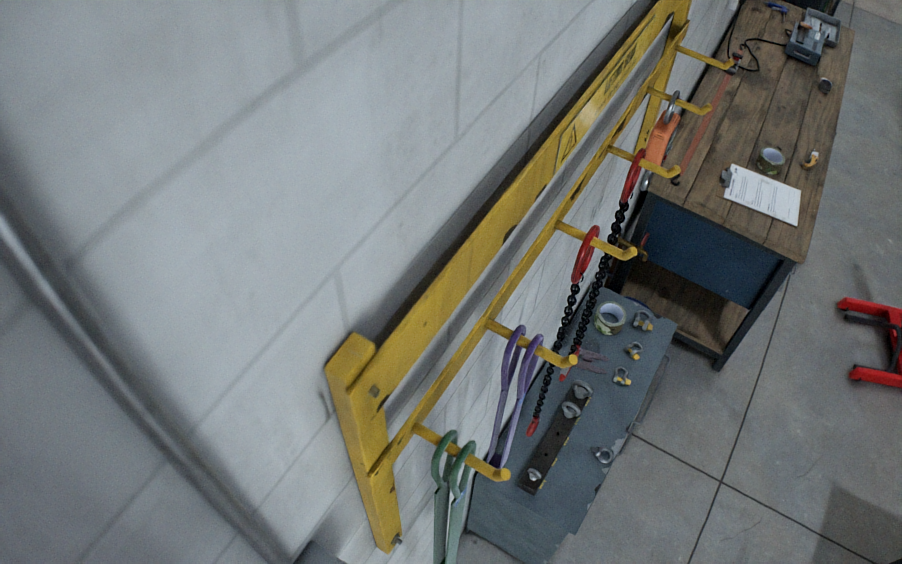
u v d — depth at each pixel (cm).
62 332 28.6
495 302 94.9
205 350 42.6
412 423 84.0
